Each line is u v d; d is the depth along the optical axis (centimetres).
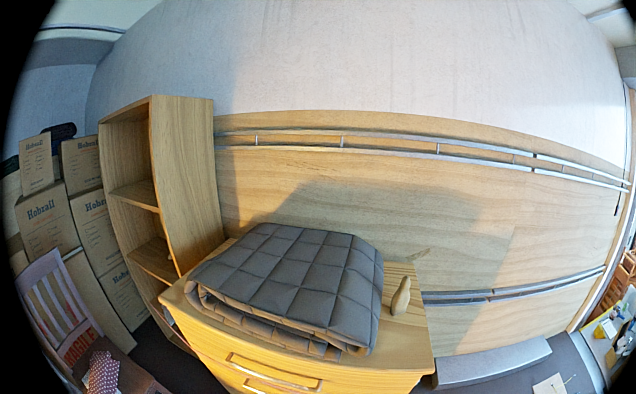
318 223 74.9
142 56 69.8
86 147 60.2
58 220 35.2
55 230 32.0
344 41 57.8
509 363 65.2
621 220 42.5
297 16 57.2
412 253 72.1
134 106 41.2
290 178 72.3
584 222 53.7
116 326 56.2
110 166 58.9
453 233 67.6
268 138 69.9
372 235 72.7
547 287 65.1
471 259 68.9
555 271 62.7
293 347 33.5
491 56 49.9
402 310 46.0
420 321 43.4
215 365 48.1
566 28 33.5
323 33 57.9
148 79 72.7
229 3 57.8
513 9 40.8
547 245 61.1
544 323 71.0
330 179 70.0
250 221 80.0
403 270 65.0
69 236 42.5
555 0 29.4
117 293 71.8
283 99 65.9
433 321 79.4
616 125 35.2
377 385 34.6
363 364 32.8
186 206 58.5
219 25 61.1
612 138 38.6
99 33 46.6
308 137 67.6
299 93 64.6
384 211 69.8
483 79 53.0
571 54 37.4
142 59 70.3
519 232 62.7
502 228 63.7
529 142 54.1
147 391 25.5
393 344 37.5
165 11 60.9
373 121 62.9
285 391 43.5
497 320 74.7
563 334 67.0
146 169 80.7
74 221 48.0
